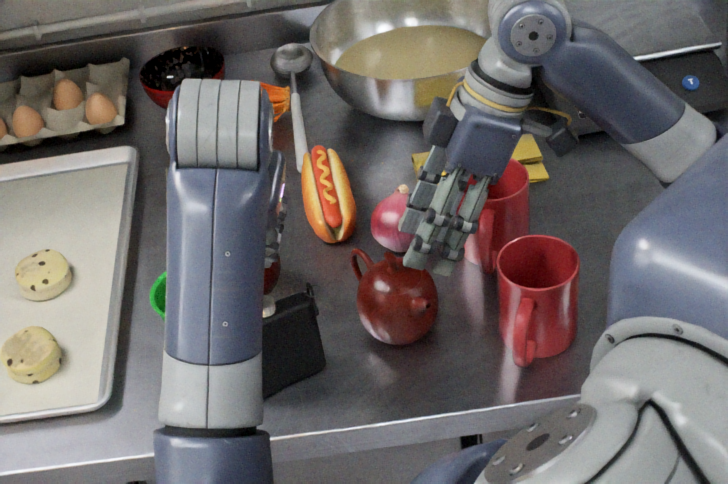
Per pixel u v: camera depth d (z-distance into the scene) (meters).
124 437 1.039
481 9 1.445
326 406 1.042
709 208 0.481
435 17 1.493
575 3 1.454
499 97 0.919
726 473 0.437
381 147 1.358
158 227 1.284
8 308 1.198
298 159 1.330
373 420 1.023
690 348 0.465
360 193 1.291
